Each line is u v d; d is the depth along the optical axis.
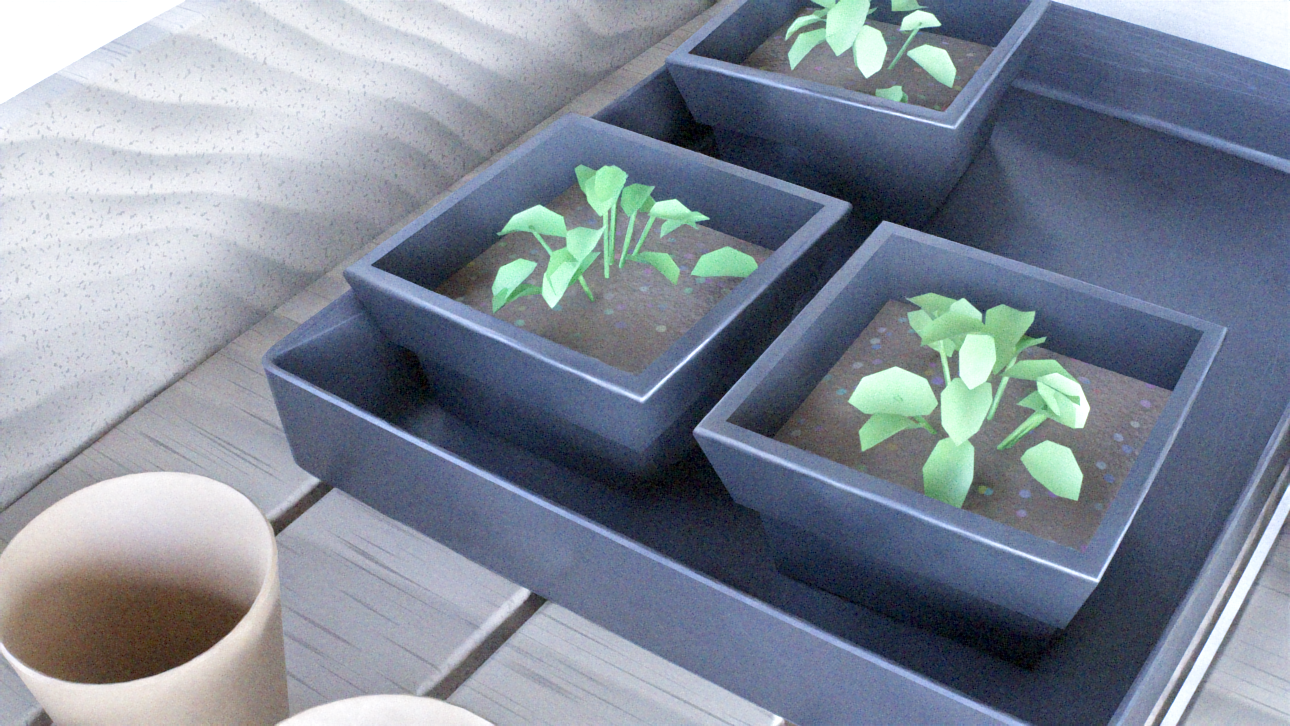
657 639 0.435
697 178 0.532
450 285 0.520
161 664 0.428
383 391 0.538
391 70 0.601
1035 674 0.426
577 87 0.705
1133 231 0.592
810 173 0.603
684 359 0.447
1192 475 0.484
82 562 0.402
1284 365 0.524
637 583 0.424
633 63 0.722
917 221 0.591
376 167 0.613
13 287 0.485
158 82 0.507
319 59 0.567
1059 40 0.663
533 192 0.548
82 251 0.504
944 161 0.557
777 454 0.413
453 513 0.464
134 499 0.403
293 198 0.580
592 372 0.443
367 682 0.441
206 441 0.527
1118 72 0.653
